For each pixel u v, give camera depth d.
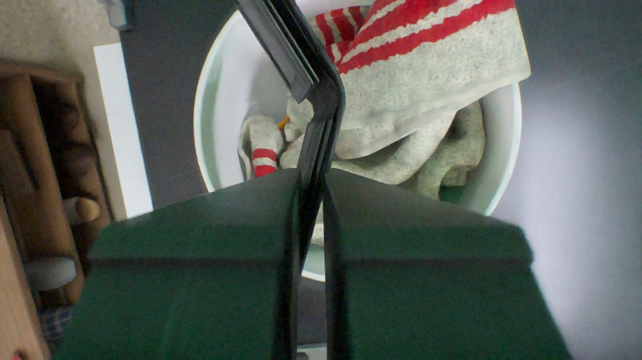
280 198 0.072
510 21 0.201
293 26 0.121
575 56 0.362
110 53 0.376
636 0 0.353
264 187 0.087
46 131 1.076
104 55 0.377
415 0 0.207
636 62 0.361
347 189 0.084
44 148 0.937
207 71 0.220
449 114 0.236
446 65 0.218
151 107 0.380
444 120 0.243
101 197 1.142
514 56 0.206
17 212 0.963
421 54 0.221
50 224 0.965
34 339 0.788
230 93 0.294
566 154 0.376
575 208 0.384
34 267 0.931
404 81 0.235
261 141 0.314
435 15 0.204
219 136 0.275
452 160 0.253
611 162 0.376
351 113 0.257
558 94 0.368
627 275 0.393
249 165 0.310
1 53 1.145
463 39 0.206
